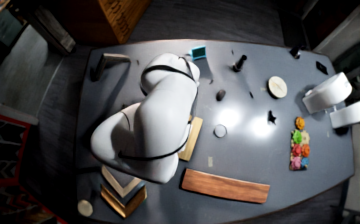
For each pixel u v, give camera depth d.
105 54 0.662
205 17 2.056
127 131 0.258
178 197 0.613
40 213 0.955
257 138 0.691
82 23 1.417
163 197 0.613
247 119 0.720
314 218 1.164
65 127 1.557
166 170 0.218
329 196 1.235
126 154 0.224
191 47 0.847
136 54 0.835
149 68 0.283
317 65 0.821
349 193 1.076
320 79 0.801
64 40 1.652
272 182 0.621
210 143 0.687
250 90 0.767
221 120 0.720
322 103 0.608
